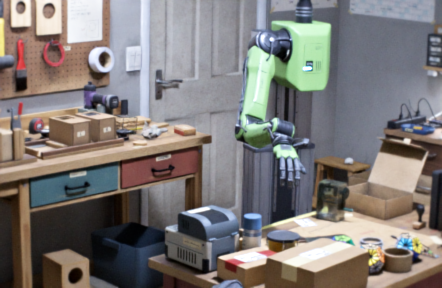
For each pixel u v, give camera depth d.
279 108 3.790
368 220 3.232
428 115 5.585
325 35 3.584
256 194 3.821
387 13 5.689
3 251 4.497
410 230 3.128
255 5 5.413
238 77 5.414
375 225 3.175
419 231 3.118
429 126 5.050
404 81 5.672
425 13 5.500
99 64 4.590
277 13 5.548
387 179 3.401
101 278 4.545
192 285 2.761
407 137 4.966
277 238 2.754
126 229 4.706
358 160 5.995
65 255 4.250
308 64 3.578
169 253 2.807
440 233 3.099
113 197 4.920
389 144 3.448
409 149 3.383
